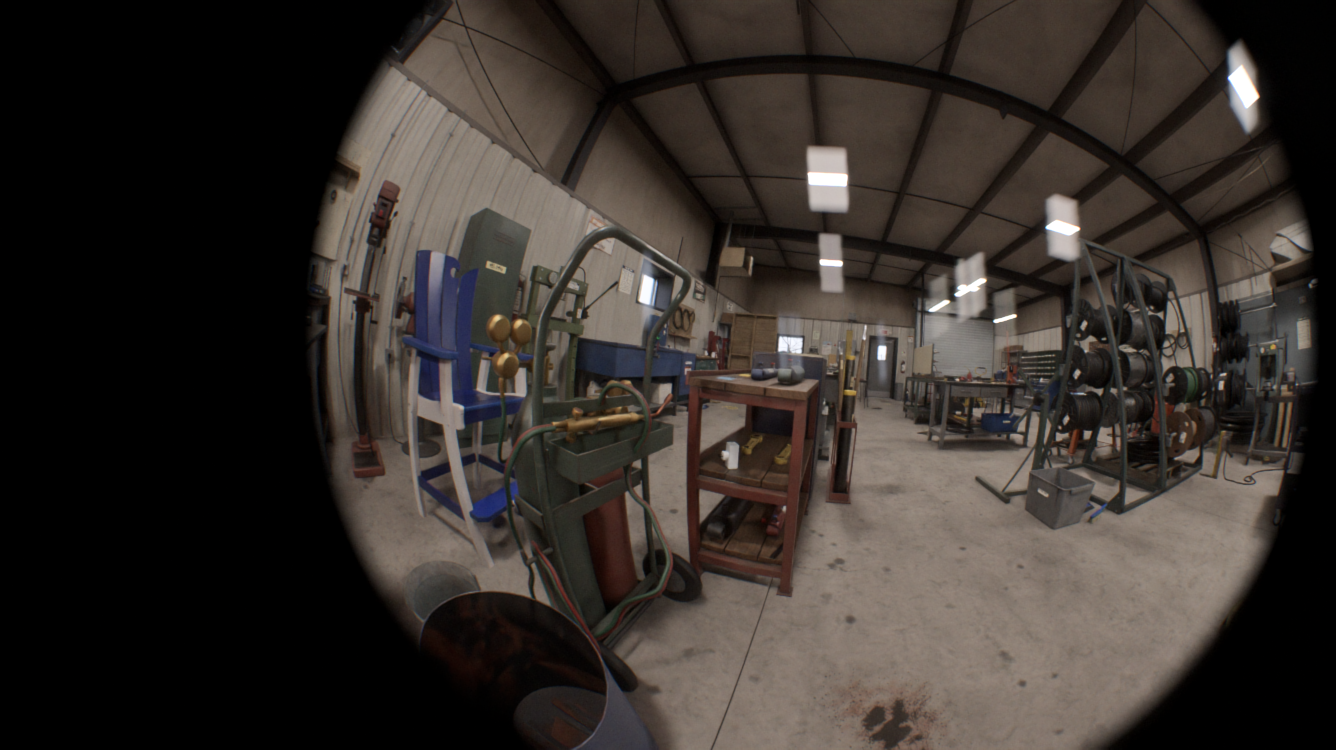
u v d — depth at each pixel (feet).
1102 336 6.503
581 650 0.725
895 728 0.777
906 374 31.780
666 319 2.624
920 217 17.559
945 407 11.243
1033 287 20.327
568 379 7.480
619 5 4.167
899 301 33.079
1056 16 2.790
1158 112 3.065
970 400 13.278
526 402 1.452
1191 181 4.028
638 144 11.571
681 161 15.033
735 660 1.650
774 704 1.128
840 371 8.538
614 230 1.466
